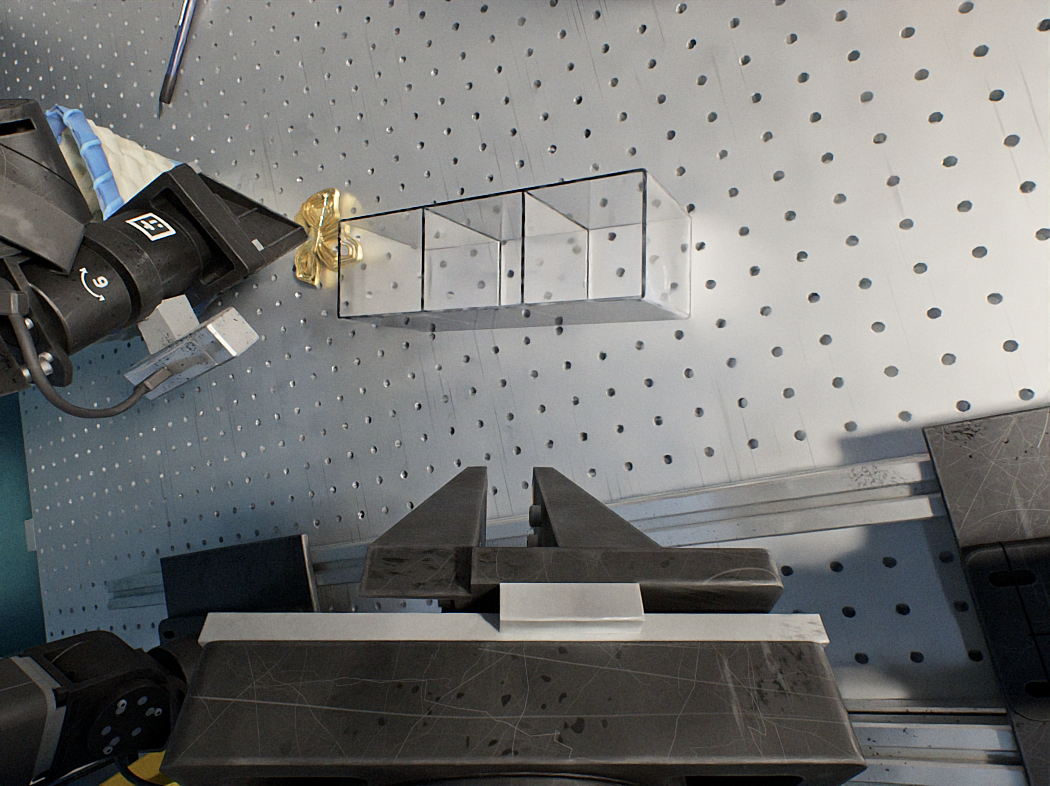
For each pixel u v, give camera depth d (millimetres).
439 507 144
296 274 532
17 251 288
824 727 91
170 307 373
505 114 442
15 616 1539
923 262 321
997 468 276
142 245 353
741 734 90
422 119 478
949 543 314
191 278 390
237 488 578
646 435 391
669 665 97
